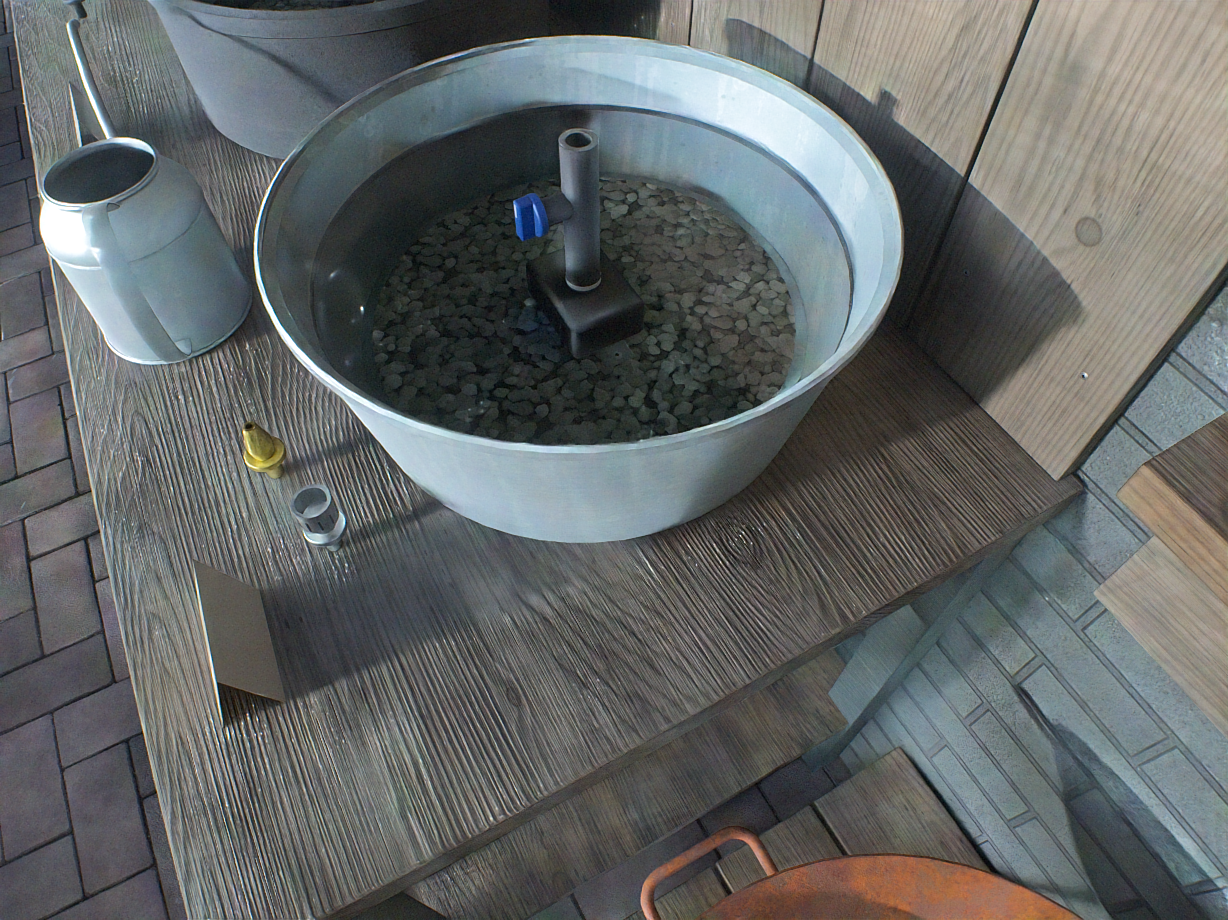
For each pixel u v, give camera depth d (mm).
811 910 639
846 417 628
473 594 540
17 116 2260
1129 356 496
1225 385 468
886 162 618
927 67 544
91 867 1134
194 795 463
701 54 638
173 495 583
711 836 644
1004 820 883
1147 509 317
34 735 1243
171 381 646
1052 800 788
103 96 894
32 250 1911
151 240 574
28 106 885
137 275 585
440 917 862
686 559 556
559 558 556
